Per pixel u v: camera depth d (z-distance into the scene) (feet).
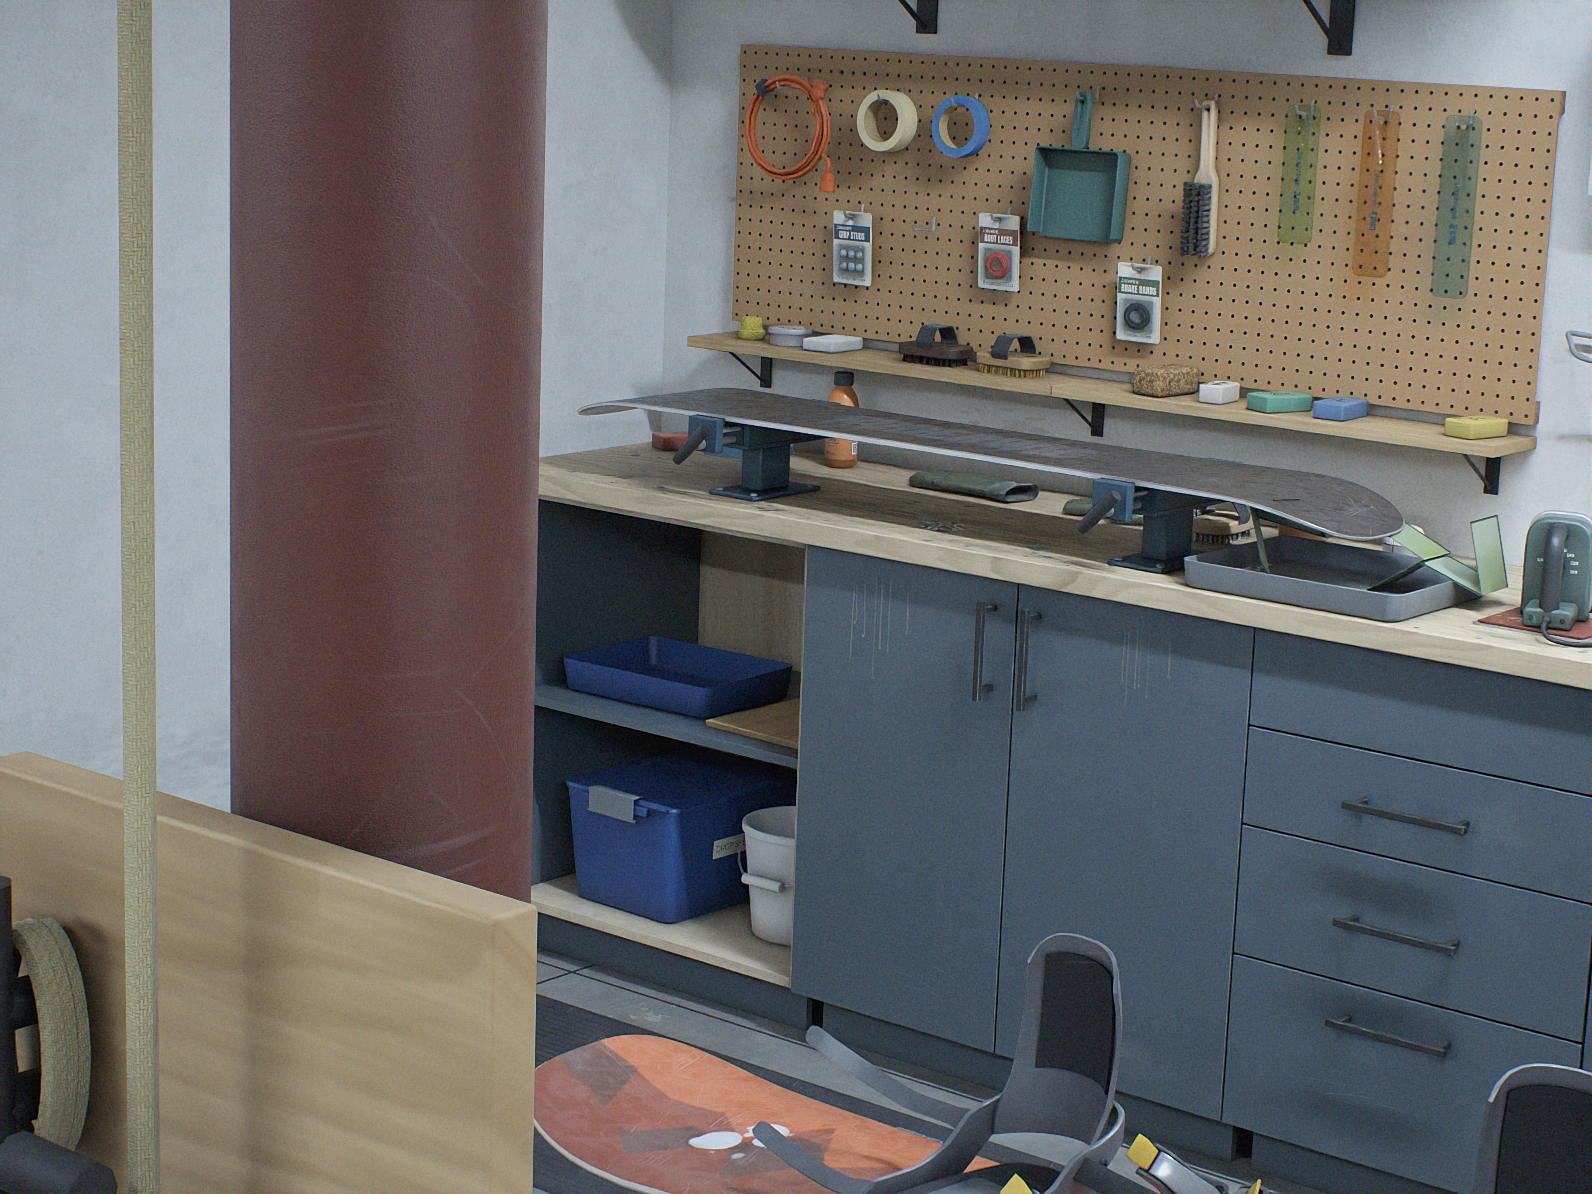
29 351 15.223
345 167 2.687
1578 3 14.855
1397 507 15.864
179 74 15.689
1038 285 17.024
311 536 2.761
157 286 15.794
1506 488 15.453
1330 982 14.398
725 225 18.526
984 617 15.269
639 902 17.621
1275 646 14.344
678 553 18.757
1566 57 14.933
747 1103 9.961
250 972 2.783
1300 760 14.341
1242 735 14.527
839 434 15.887
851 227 17.682
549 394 18.242
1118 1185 8.874
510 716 2.868
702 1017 17.030
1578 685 13.292
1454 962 13.960
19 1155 2.699
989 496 16.786
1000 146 17.062
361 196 2.690
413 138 2.685
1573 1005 13.603
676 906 17.503
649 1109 9.817
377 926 2.662
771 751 16.609
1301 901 14.441
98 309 15.519
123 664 2.683
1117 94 16.525
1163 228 16.453
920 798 15.834
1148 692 14.838
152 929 2.731
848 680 16.037
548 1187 14.544
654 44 18.485
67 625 15.678
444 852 2.833
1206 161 16.126
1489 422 15.145
